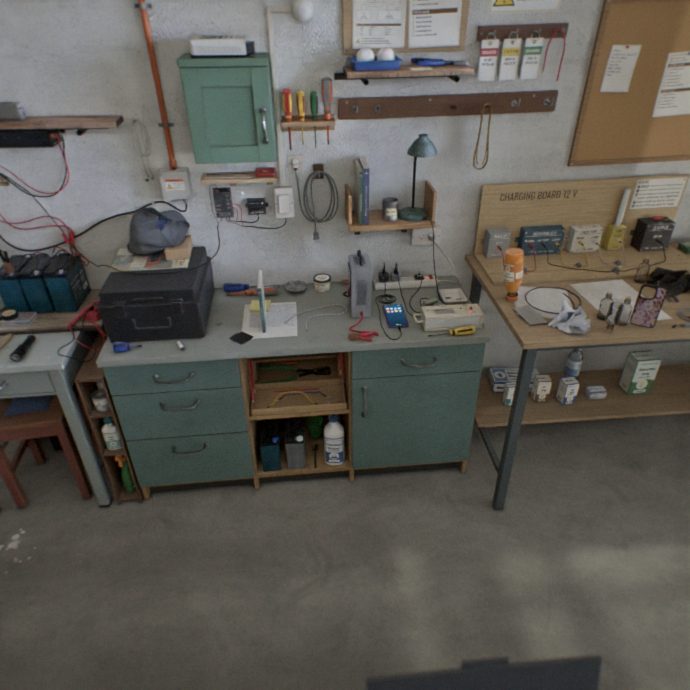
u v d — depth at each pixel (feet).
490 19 6.193
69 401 6.573
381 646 5.995
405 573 6.705
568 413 8.103
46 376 6.362
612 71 6.586
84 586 6.632
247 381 7.096
